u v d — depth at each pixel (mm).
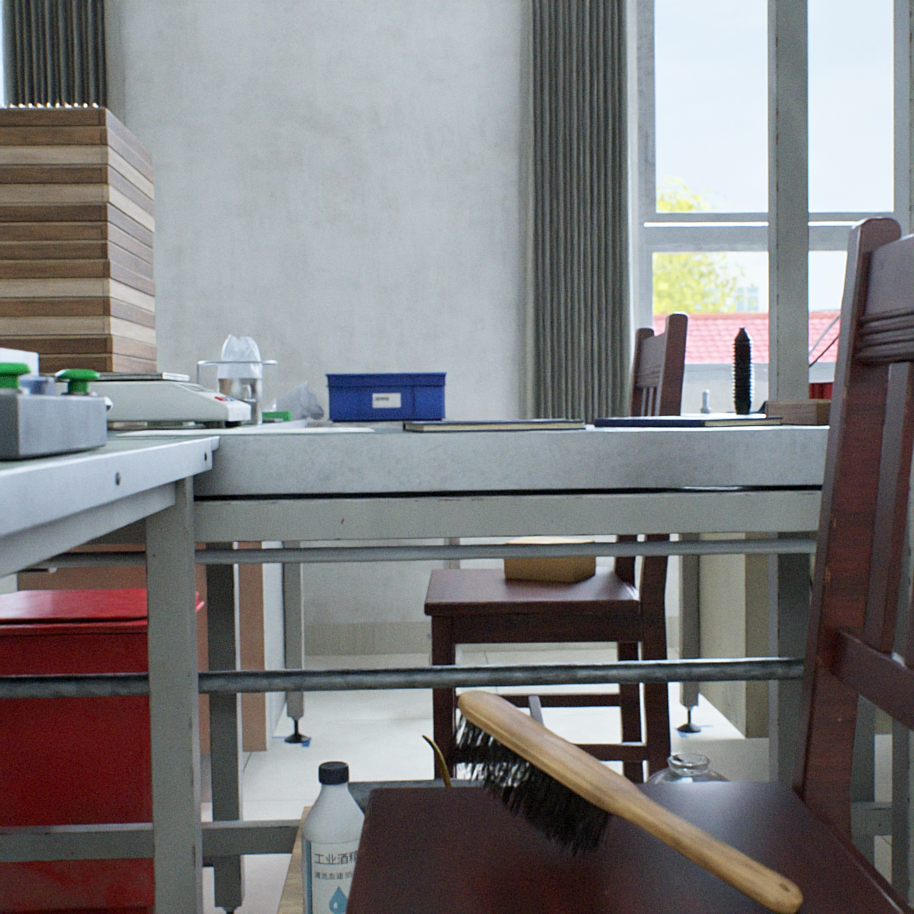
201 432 1454
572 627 2044
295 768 2612
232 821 1696
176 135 3711
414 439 1257
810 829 928
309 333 3755
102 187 1986
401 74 3734
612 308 3753
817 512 1241
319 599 3791
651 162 3880
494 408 3790
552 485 1266
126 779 1800
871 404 999
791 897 775
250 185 3727
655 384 2147
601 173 3680
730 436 1272
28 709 1787
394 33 3727
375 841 916
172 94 3705
